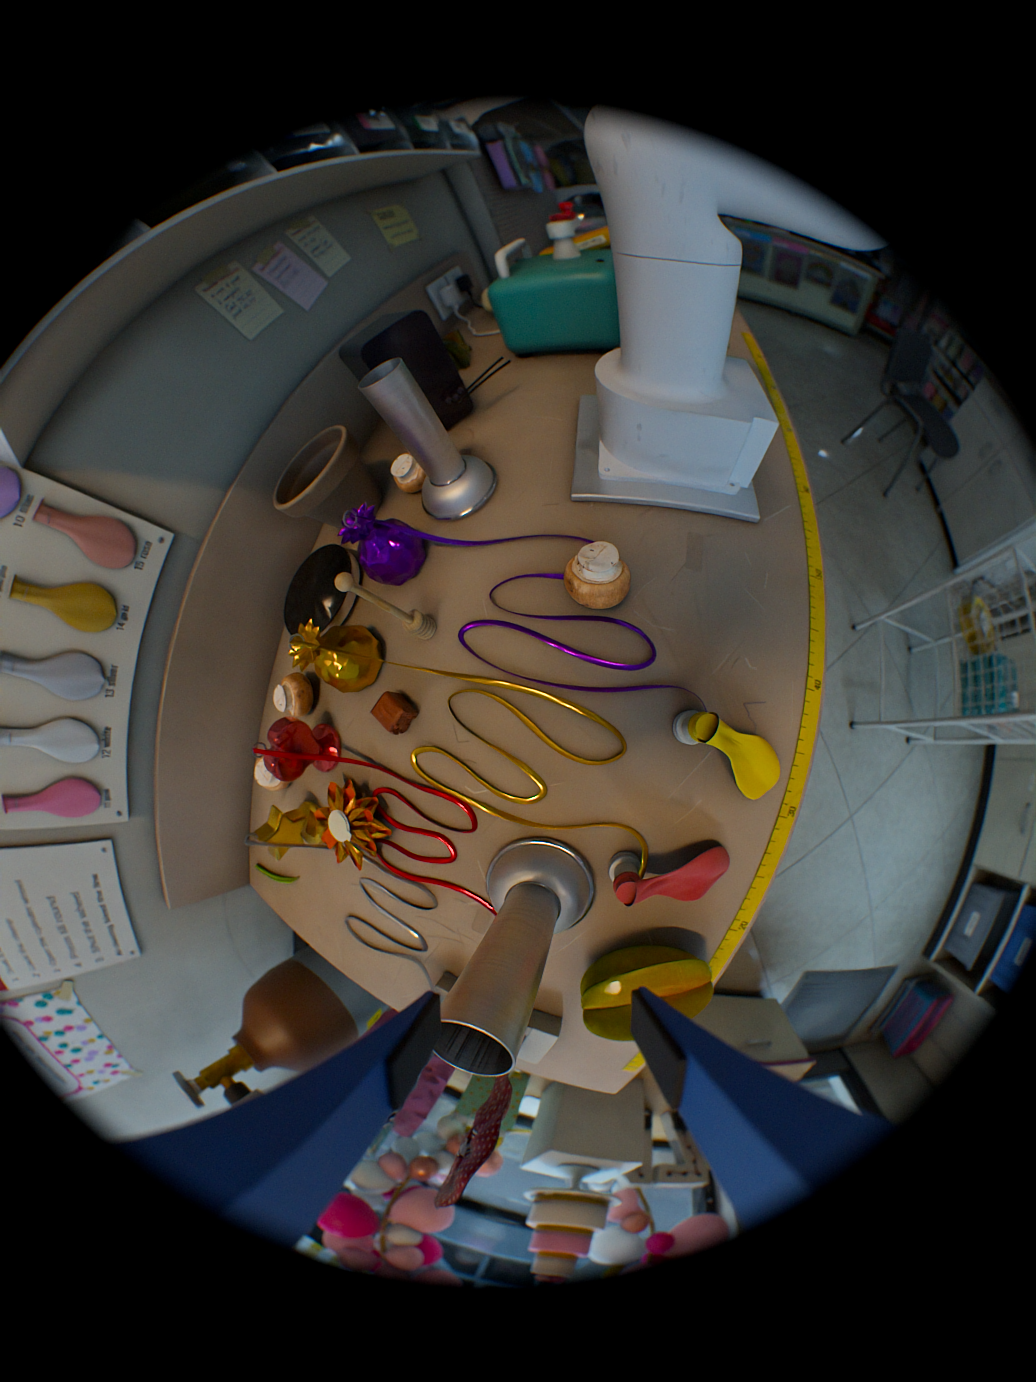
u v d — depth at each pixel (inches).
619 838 7.61
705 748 7.16
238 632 11.07
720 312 2.42
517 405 10.68
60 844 3.46
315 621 11.27
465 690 9.49
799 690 6.31
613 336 8.17
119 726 6.56
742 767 6.22
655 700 7.79
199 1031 6.96
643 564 8.27
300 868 11.41
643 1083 15.01
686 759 7.31
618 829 7.66
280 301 5.01
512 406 10.76
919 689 21.57
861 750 26.30
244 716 12.24
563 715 8.58
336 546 11.54
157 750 8.06
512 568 9.65
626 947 6.95
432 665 10.15
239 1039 6.57
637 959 6.31
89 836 4.92
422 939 9.00
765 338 32.19
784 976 23.83
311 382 8.93
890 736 23.97
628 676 8.11
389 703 9.39
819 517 30.95
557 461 9.63
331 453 10.19
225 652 10.66
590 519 8.97
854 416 24.45
